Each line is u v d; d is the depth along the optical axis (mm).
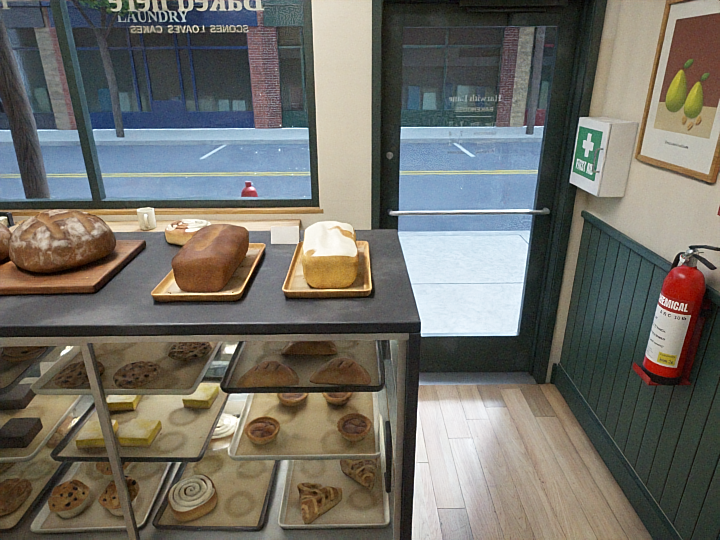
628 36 2143
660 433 1944
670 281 1649
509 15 2297
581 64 2333
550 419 2653
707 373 1678
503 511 2102
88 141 2446
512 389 2903
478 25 2324
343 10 2199
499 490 2207
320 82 2312
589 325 2529
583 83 2325
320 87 2320
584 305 2584
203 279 872
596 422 2444
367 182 2493
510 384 2949
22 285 884
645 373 1773
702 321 1692
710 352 1663
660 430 1942
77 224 946
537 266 2793
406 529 959
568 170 2487
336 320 791
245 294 885
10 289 880
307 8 2234
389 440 840
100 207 2573
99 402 844
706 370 1683
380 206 2540
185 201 2566
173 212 2539
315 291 857
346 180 2488
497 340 2973
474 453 2422
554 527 2027
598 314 2433
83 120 2408
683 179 1791
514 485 2233
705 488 1693
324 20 2213
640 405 2078
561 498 2164
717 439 1634
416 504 2139
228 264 875
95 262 988
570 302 2756
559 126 2502
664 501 1920
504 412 2709
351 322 787
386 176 2589
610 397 2328
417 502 2149
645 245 2031
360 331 791
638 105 2072
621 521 2052
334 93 2331
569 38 2349
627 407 2179
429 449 2448
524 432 2559
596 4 2193
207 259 859
